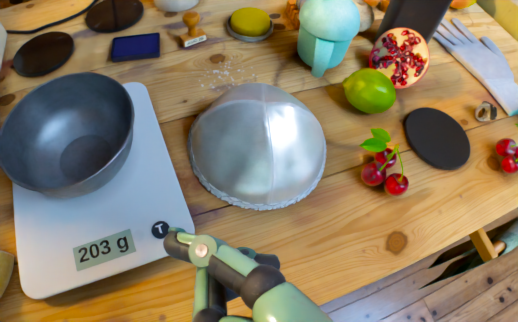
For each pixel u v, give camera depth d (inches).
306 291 11.88
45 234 11.61
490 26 22.68
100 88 13.10
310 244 12.85
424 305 40.63
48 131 13.19
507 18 22.76
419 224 13.47
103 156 13.36
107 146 13.62
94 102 13.68
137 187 12.89
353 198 14.00
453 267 24.16
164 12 20.24
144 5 20.63
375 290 41.69
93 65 17.46
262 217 13.36
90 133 13.89
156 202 12.61
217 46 18.62
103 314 11.00
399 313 40.08
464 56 19.27
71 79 12.72
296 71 17.86
